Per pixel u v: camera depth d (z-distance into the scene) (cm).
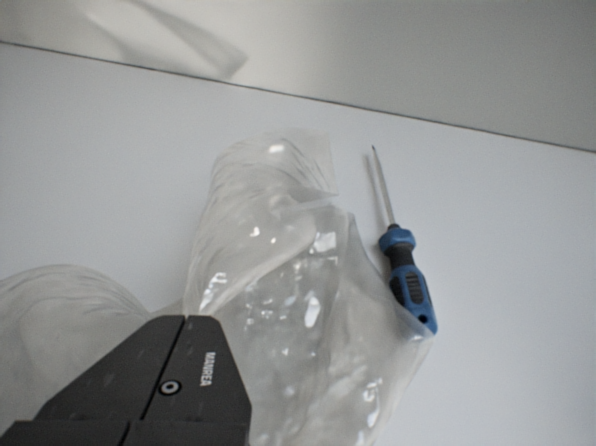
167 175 45.8
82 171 46.0
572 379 35.0
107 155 47.2
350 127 50.1
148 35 51.2
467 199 44.7
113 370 16.5
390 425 32.9
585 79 42.4
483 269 40.3
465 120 49.7
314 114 51.2
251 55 49.9
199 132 49.3
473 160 47.7
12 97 52.0
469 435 32.6
